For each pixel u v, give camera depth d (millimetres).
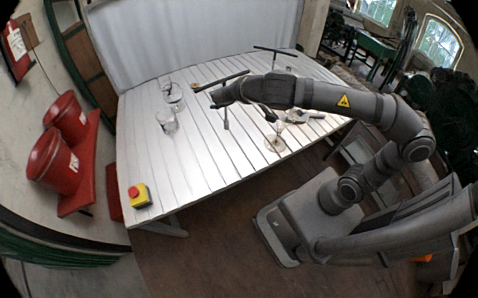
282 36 1113
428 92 1368
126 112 754
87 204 481
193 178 549
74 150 628
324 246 382
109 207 912
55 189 382
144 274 869
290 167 1420
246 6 797
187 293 822
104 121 1276
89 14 383
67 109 494
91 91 1018
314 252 427
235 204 1238
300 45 1674
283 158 610
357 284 753
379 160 277
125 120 718
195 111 736
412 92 1684
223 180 559
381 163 268
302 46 1706
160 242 1040
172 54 875
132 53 729
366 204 1168
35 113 384
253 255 1010
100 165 1077
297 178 1357
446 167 1230
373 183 308
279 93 243
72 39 584
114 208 913
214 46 969
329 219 494
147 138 650
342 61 2848
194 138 647
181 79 904
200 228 1125
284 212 555
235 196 1276
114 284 756
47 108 501
